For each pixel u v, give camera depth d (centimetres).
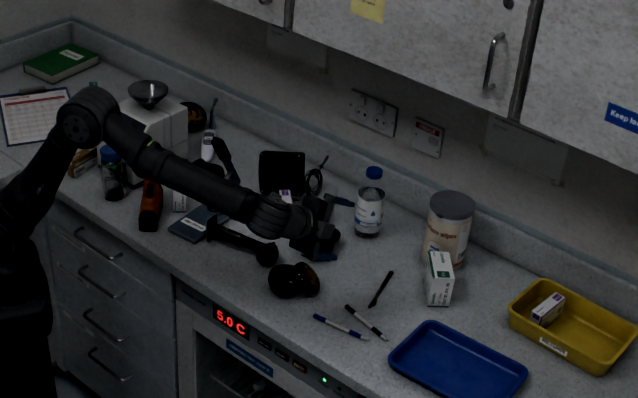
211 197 165.7
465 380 179.5
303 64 238.4
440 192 208.2
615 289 198.1
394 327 192.3
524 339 191.5
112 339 238.3
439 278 194.4
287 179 223.4
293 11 199.7
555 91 161.2
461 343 188.1
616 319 191.3
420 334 189.4
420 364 182.7
